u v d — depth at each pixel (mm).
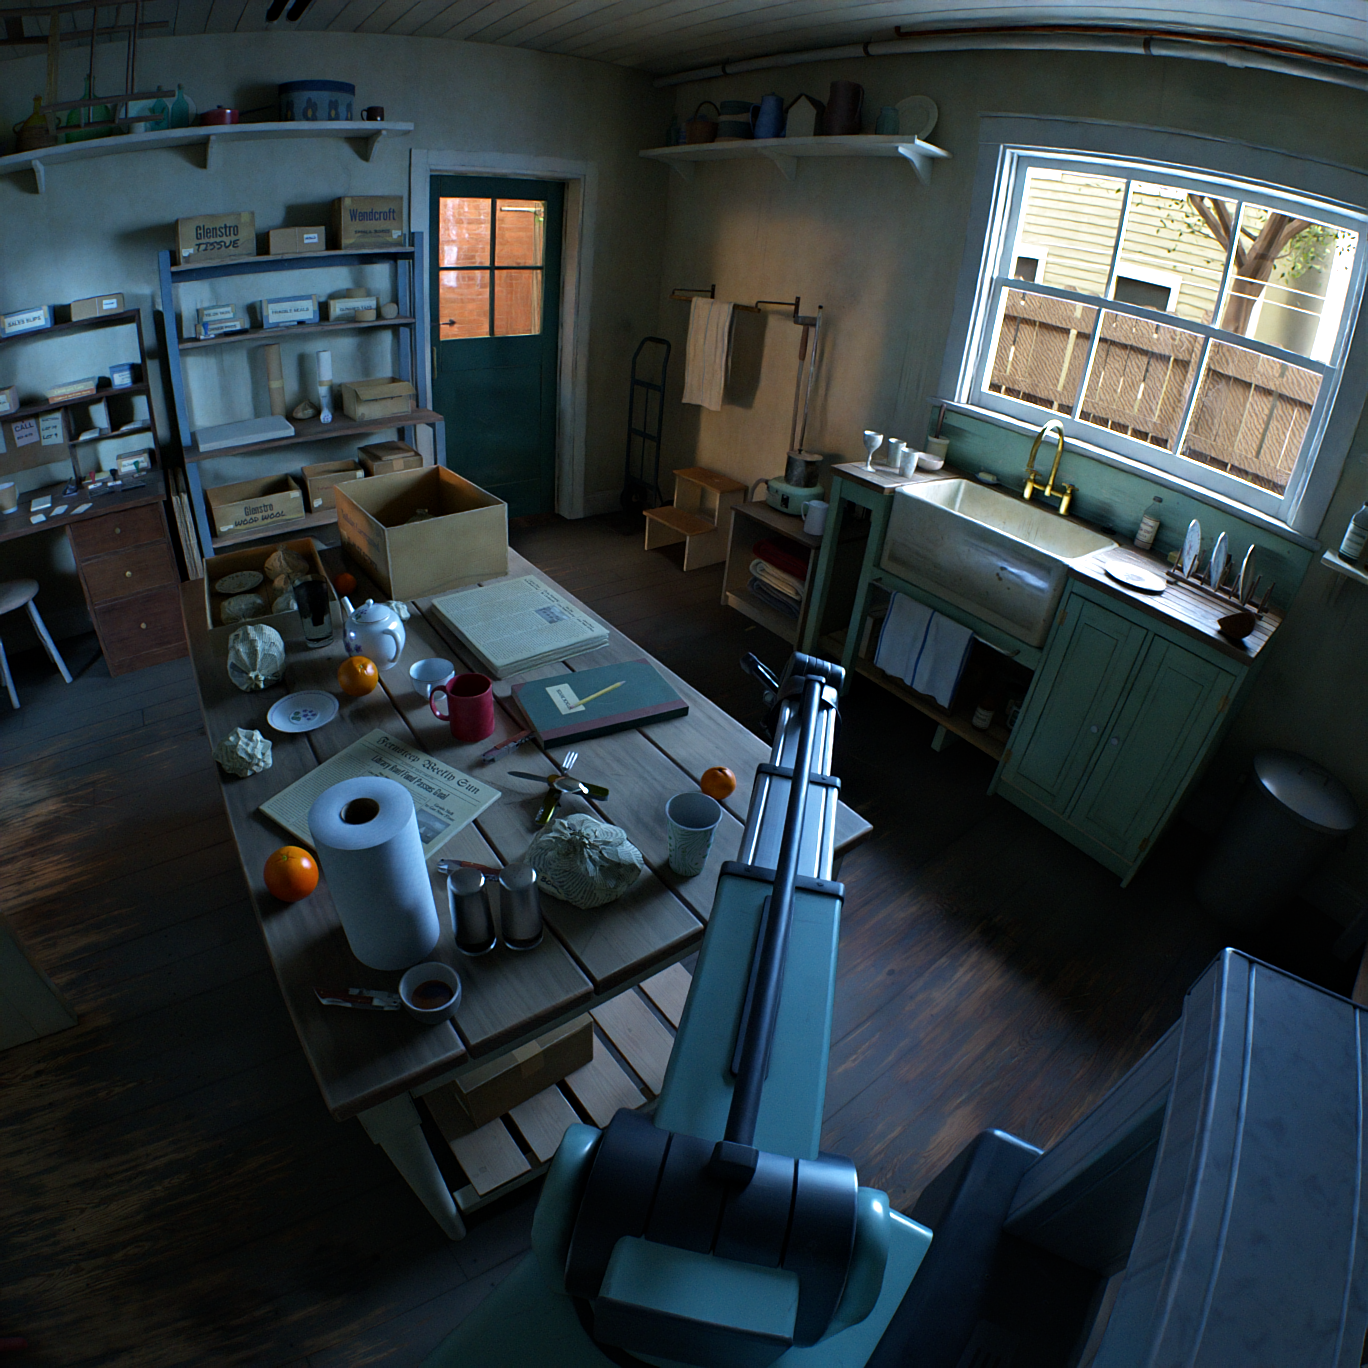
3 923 1168
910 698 2764
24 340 2170
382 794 811
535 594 1703
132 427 2559
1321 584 1838
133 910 1711
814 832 596
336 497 1832
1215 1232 192
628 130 3338
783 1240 289
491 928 886
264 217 2575
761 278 3372
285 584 1633
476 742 1273
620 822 1136
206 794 2145
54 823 1916
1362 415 1579
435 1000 801
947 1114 1478
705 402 3566
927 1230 437
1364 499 1651
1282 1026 272
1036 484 2528
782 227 3158
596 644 1568
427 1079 762
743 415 3785
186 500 2572
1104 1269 378
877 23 2099
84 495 2404
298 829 1033
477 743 1271
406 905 816
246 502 2789
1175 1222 207
